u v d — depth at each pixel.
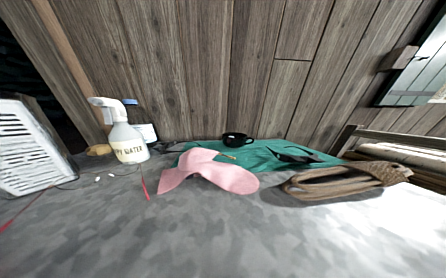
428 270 0.098
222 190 0.197
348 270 0.098
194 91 0.437
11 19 0.288
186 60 0.385
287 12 0.353
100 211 0.155
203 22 0.342
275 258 0.106
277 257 0.106
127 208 0.160
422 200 0.177
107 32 0.332
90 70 0.372
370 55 0.441
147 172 0.255
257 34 0.371
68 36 0.329
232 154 0.365
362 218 0.146
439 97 0.618
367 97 0.533
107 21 0.321
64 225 0.135
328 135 0.626
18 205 0.164
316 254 0.109
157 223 0.138
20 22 0.292
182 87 0.425
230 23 0.350
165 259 0.104
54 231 0.129
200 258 0.105
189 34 0.352
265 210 0.157
